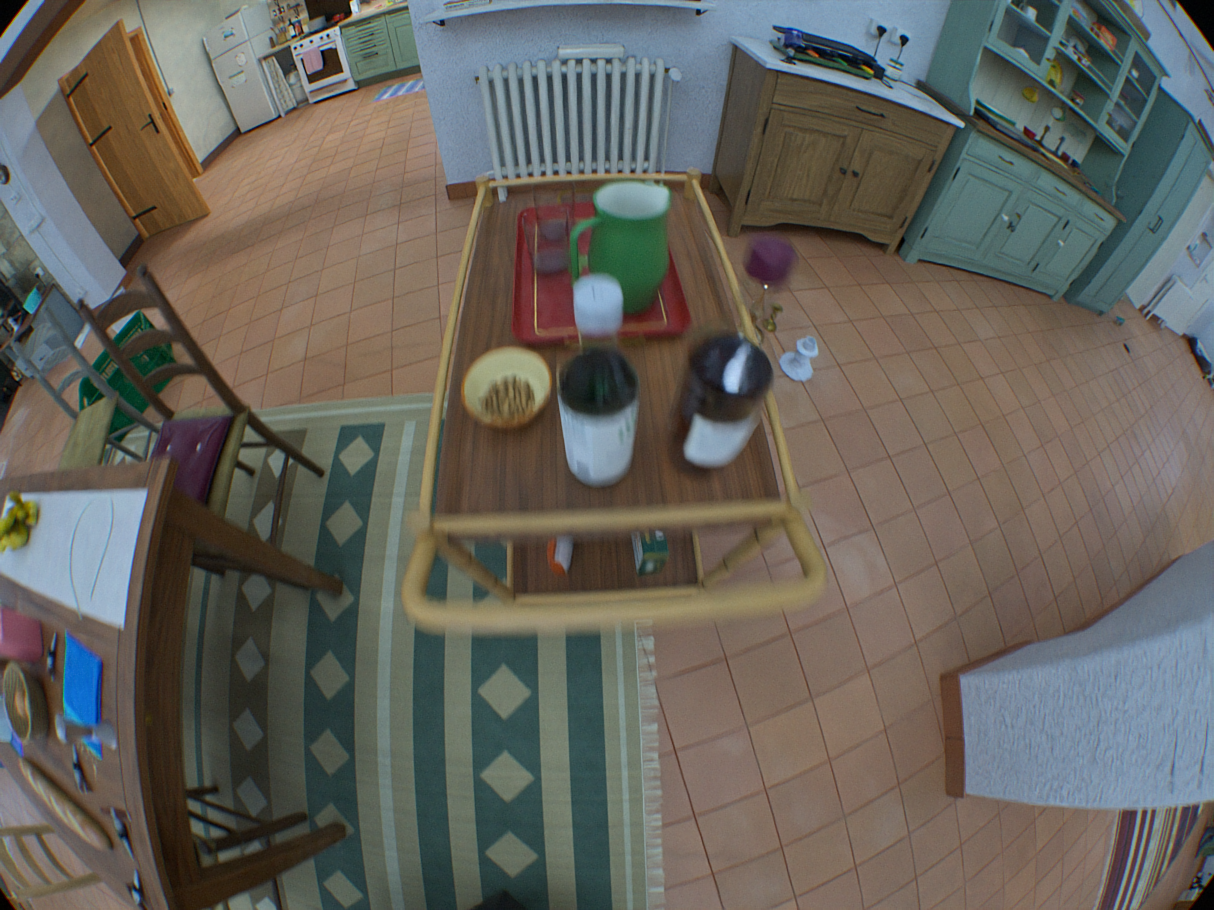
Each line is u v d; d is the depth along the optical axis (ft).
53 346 5.091
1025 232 4.930
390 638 3.663
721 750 3.282
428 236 6.106
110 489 1.631
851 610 3.786
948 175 4.445
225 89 8.359
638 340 1.871
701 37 4.238
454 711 3.408
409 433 4.580
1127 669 1.281
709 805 3.061
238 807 2.692
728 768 3.206
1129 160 2.911
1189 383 5.976
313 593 3.805
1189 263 4.305
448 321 1.880
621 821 3.006
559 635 3.728
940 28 3.143
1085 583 3.668
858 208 5.378
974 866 2.323
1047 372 5.255
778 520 1.600
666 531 1.644
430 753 3.226
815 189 5.176
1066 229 4.516
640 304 2.008
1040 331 5.712
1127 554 3.763
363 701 3.389
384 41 9.231
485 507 1.677
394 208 6.554
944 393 4.920
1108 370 5.497
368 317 5.368
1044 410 4.888
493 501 1.688
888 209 5.304
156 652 1.493
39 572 1.320
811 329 5.282
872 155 4.512
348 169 7.497
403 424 4.629
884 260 6.079
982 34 2.493
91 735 0.879
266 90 9.249
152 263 6.871
